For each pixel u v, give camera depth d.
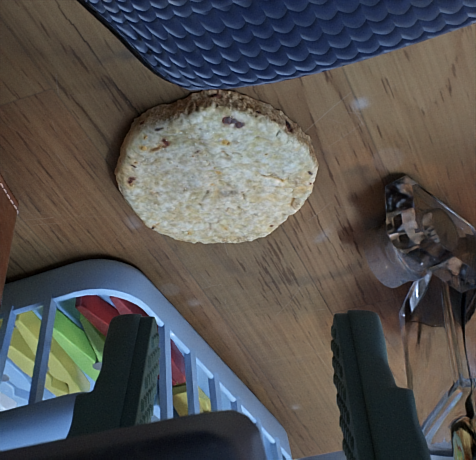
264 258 0.379
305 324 0.416
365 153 0.333
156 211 0.338
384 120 0.321
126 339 0.224
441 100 0.314
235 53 0.259
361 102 0.314
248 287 0.395
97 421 0.196
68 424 0.314
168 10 0.252
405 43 0.253
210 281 0.391
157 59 0.272
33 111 0.316
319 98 0.313
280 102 0.314
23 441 0.319
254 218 0.342
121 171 0.325
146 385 0.212
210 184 0.328
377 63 0.301
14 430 0.322
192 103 0.307
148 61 0.275
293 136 0.313
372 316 0.231
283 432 0.475
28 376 0.425
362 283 0.393
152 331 0.230
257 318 0.413
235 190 0.331
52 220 0.360
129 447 0.053
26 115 0.318
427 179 0.344
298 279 0.391
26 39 0.293
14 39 0.293
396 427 0.191
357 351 0.217
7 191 0.337
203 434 0.053
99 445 0.055
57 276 0.373
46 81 0.306
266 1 0.243
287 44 0.253
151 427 0.063
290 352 0.434
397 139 0.328
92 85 0.307
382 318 0.413
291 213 0.340
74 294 0.361
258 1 0.243
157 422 0.068
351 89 0.310
